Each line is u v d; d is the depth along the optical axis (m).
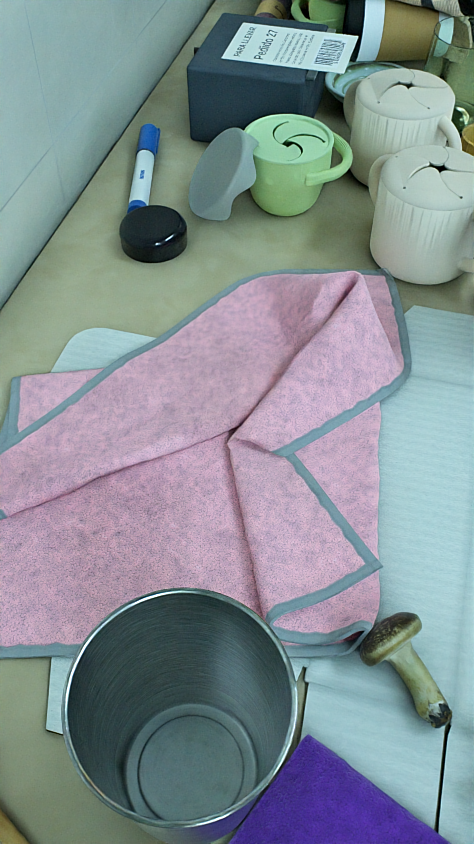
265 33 0.756
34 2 0.586
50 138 0.653
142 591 0.454
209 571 0.462
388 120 0.659
